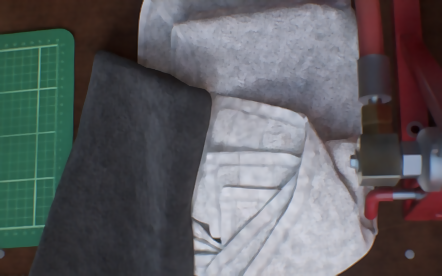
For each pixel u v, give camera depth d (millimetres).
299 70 584
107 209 607
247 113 569
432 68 511
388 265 592
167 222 562
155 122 588
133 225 600
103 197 609
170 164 562
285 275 550
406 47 578
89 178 614
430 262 587
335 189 530
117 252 604
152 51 660
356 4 459
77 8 711
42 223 650
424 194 482
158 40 657
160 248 568
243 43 597
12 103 690
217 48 605
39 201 656
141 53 669
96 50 694
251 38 595
